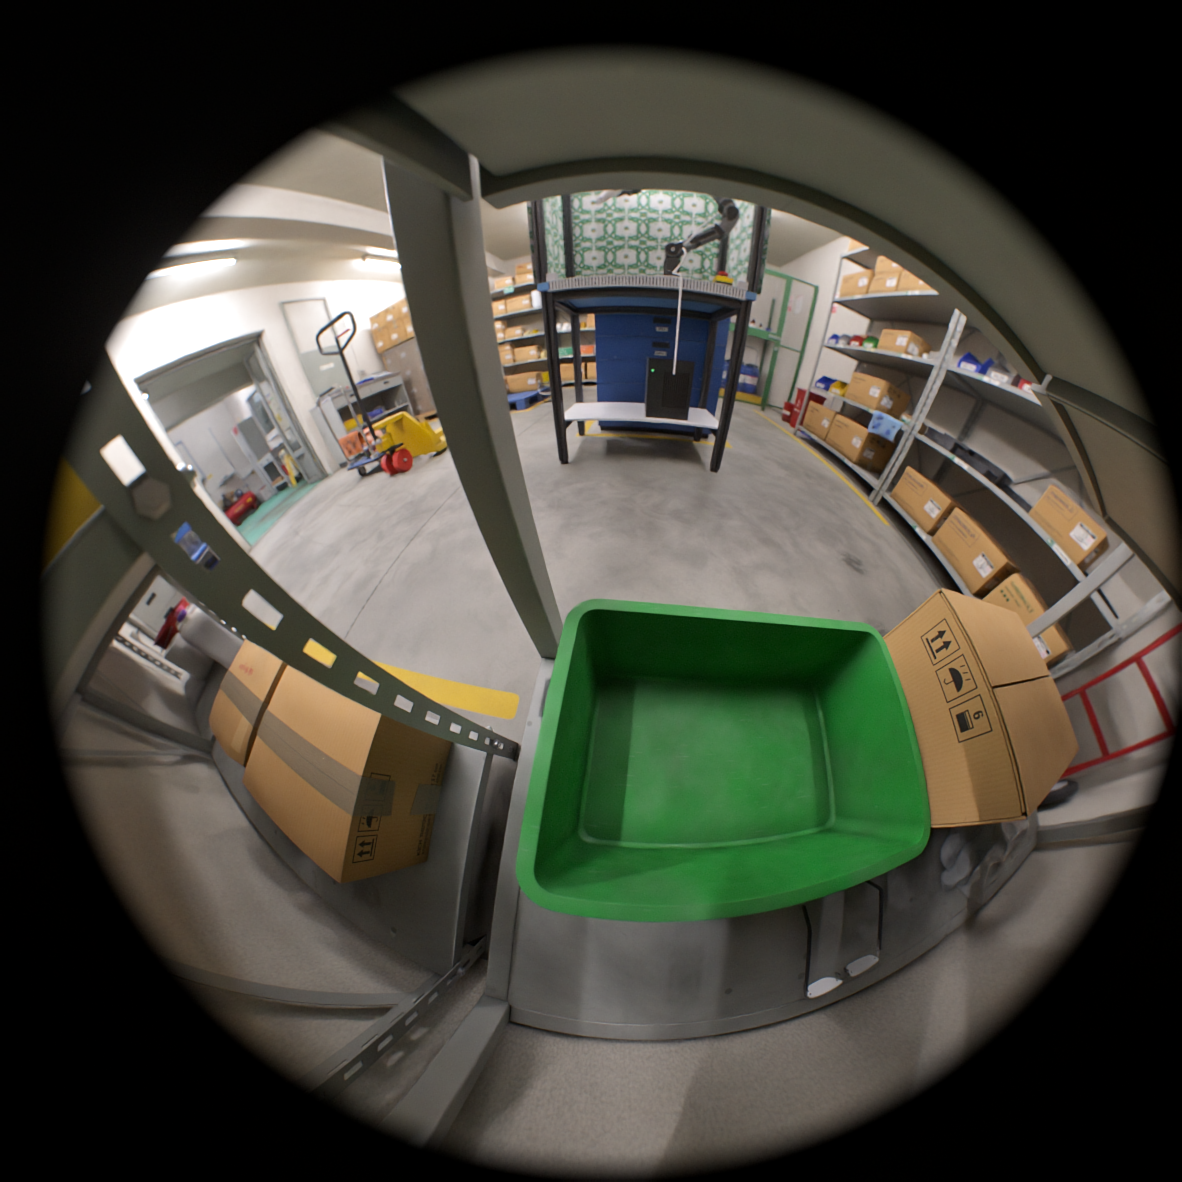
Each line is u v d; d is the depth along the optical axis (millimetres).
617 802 282
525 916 185
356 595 713
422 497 1122
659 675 381
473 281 66
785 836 233
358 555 860
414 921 166
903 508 965
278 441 2067
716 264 595
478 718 495
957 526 615
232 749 134
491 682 546
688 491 1040
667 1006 101
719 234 311
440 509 1017
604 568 753
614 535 845
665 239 517
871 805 186
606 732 338
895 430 861
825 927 137
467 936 219
